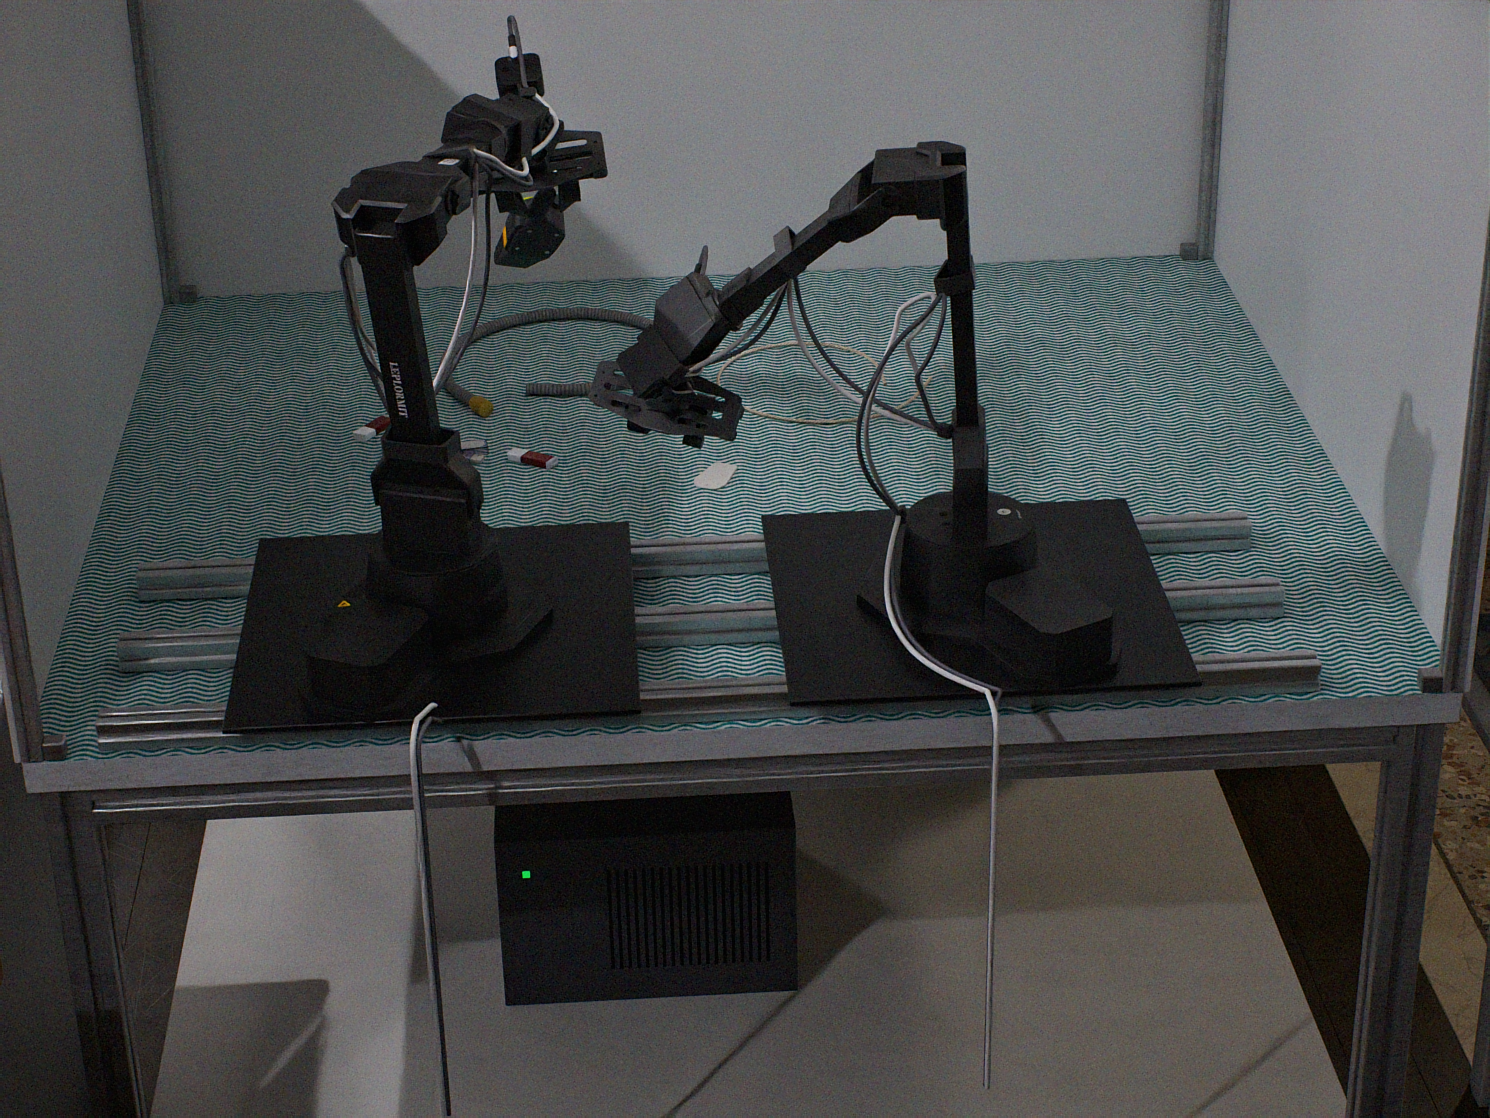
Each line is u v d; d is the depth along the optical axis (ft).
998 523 8.812
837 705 8.529
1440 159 8.570
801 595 8.986
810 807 11.889
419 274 11.679
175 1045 10.531
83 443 9.662
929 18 11.296
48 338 9.132
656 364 8.601
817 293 11.551
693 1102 10.162
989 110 11.489
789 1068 10.323
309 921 11.229
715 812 10.494
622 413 9.048
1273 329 10.789
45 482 8.974
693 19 11.242
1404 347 9.047
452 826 11.822
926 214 8.223
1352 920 12.388
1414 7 8.765
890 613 8.666
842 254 11.745
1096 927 11.068
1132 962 10.856
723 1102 10.158
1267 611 9.010
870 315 11.331
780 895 10.532
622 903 10.508
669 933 10.583
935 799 11.922
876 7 11.262
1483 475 8.243
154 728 8.429
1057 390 10.638
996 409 10.499
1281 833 13.015
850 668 8.563
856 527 9.402
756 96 11.405
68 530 9.319
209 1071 10.387
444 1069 8.723
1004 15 11.307
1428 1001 11.855
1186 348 10.963
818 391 10.681
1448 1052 11.547
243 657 8.711
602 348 11.095
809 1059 10.368
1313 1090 10.141
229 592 9.301
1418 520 8.981
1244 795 13.311
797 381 10.768
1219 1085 10.179
